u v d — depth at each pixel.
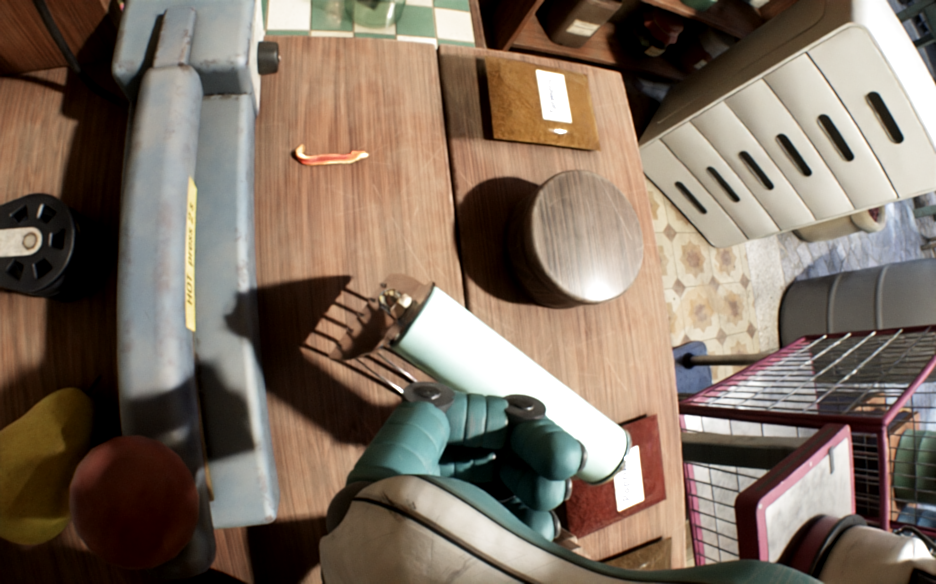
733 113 1.073
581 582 0.060
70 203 0.224
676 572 0.058
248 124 0.233
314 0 0.441
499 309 0.320
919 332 0.670
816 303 1.511
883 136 0.822
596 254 0.297
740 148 1.150
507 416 0.123
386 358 0.276
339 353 0.234
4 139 0.207
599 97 0.381
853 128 0.865
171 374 0.154
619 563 0.317
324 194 0.286
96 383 0.212
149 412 0.146
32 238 0.177
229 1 0.201
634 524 0.339
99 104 0.235
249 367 0.217
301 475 0.259
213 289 0.214
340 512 0.079
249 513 0.206
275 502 0.218
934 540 0.700
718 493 0.790
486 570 0.062
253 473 0.210
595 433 0.181
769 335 1.655
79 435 0.190
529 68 0.337
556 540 0.216
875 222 1.514
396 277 0.247
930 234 2.736
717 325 1.538
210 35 0.196
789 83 0.895
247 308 0.221
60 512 0.170
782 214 1.234
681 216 1.537
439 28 0.492
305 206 0.281
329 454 0.267
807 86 0.869
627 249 0.307
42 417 0.177
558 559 0.065
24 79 0.214
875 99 0.780
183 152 0.175
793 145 1.023
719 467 0.797
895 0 3.811
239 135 0.226
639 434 0.332
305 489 0.259
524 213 0.293
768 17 1.271
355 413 0.276
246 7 0.205
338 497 0.082
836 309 1.414
